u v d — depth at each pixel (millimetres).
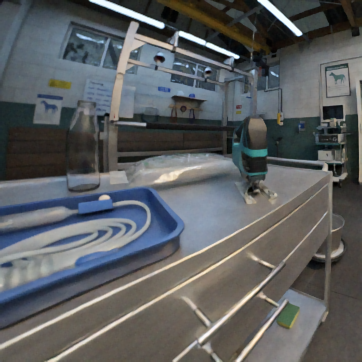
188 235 173
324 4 3286
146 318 63
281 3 3387
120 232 127
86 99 1624
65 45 1299
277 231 271
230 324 129
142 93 2620
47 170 996
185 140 3468
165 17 2971
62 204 107
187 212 238
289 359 239
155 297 80
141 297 68
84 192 185
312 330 347
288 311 418
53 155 1100
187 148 3490
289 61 4099
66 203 112
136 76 2495
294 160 716
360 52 3247
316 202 436
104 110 1911
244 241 198
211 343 97
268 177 527
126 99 2303
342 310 518
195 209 255
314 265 895
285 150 3869
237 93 4961
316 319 396
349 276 765
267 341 296
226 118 3361
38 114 970
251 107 2900
